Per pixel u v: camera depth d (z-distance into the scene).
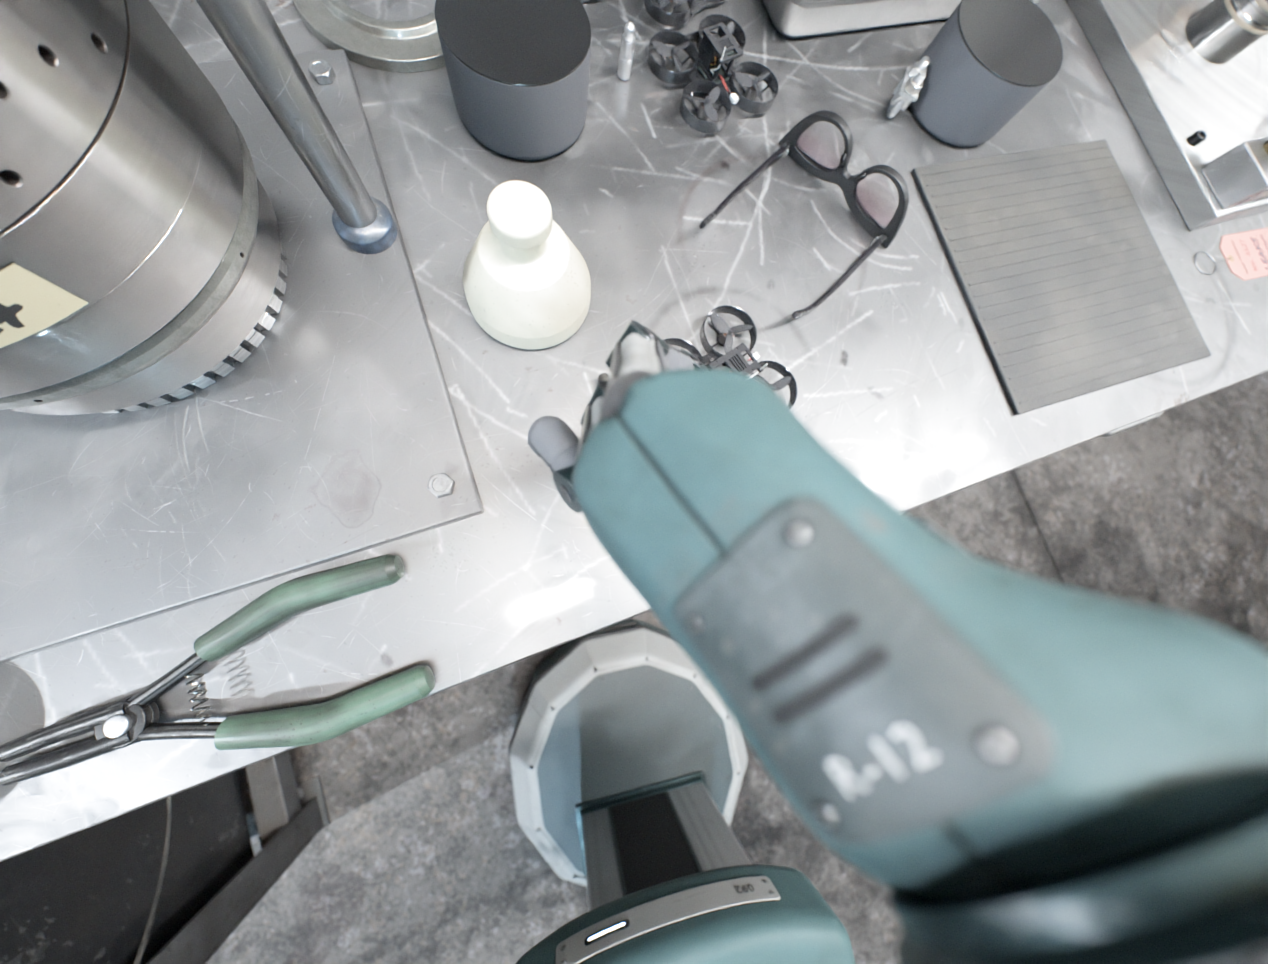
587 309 0.311
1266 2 0.419
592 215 0.338
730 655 0.067
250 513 0.255
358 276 0.289
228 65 0.300
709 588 0.068
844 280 0.357
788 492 0.063
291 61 0.193
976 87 0.364
